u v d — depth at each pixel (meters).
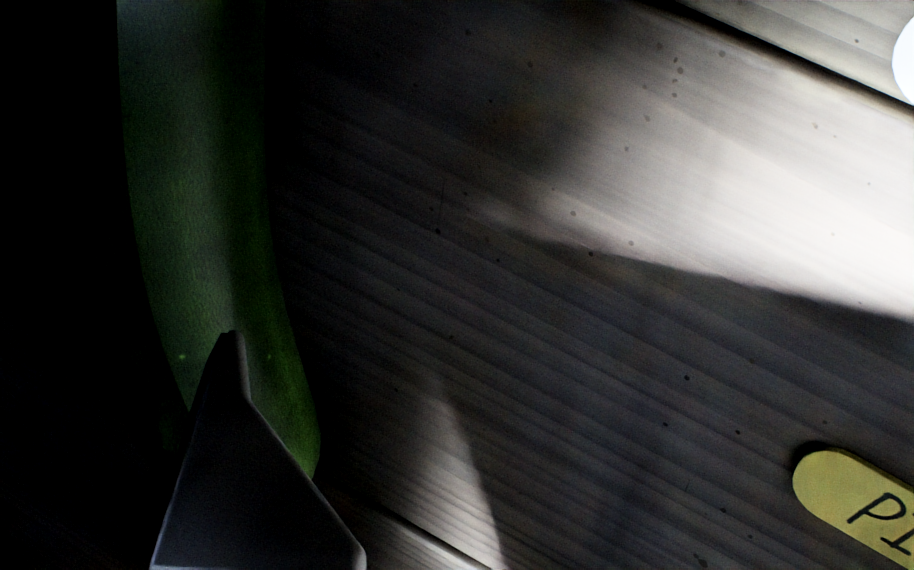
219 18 0.248
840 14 0.215
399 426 0.331
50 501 0.446
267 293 0.299
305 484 0.163
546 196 0.266
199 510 0.156
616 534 0.313
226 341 0.207
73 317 0.298
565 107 0.252
